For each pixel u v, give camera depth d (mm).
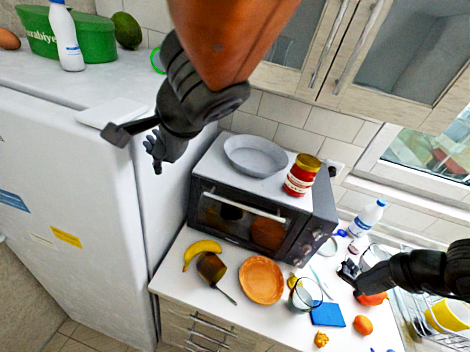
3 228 621
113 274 581
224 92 162
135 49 725
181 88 172
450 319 615
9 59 434
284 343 572
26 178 413
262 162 744
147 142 349
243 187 619
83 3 750
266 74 476
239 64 130
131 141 364
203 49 109
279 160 753
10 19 576
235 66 130
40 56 486
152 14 758
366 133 783
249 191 616
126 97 399
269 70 469
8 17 571
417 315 686
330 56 424
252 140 808
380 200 819
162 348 1189
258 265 730
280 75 469
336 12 384
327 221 583
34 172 391
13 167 402
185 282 646
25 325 943
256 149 810
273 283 689
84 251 545
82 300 852
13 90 347
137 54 683
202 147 779
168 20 754
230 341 809
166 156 319
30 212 499
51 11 387
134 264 519
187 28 102
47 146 335
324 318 629
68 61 432
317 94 487
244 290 635
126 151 343
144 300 678
